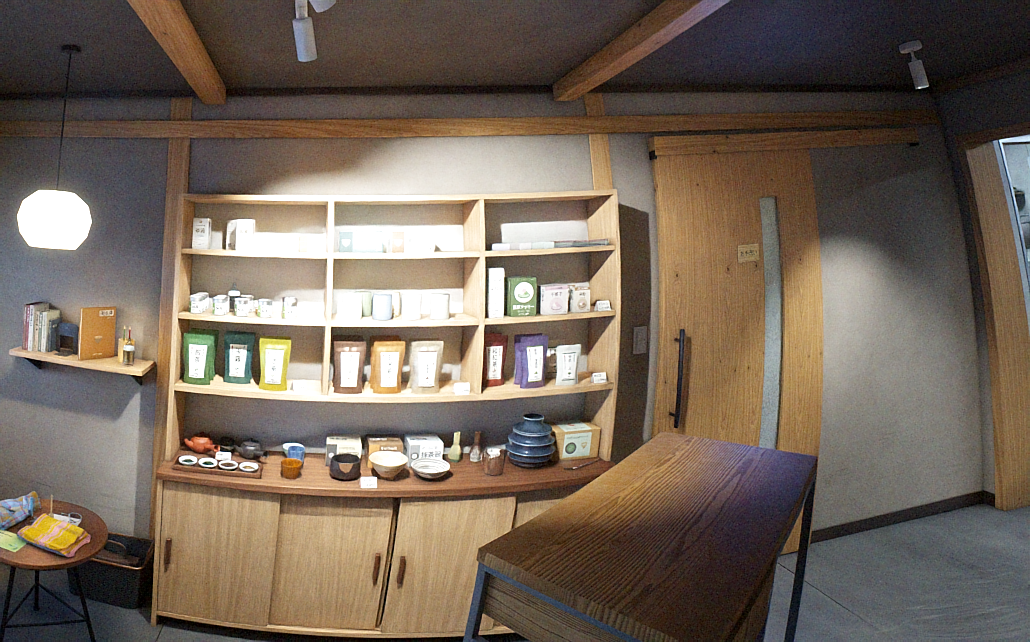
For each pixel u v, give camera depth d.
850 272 1.373
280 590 1.497
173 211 2.297
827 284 1.407
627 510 0.787
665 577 0.533
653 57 1.593
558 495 1.356
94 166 2.444
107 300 2.267
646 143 1.860
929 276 1.195
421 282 1.974
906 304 1.216
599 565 0.631
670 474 0.878
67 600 1.647
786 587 0.944
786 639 0.562
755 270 1.529
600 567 0.624
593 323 1.703
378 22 1.566
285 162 2.246
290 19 1.595
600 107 1.951
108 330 2.173
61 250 2.377
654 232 1.760
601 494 0.890
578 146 1.946
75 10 1.605
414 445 1.688
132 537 1.913
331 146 2.217
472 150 2.065
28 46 1.939
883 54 1.174
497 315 1.701
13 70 2.243
